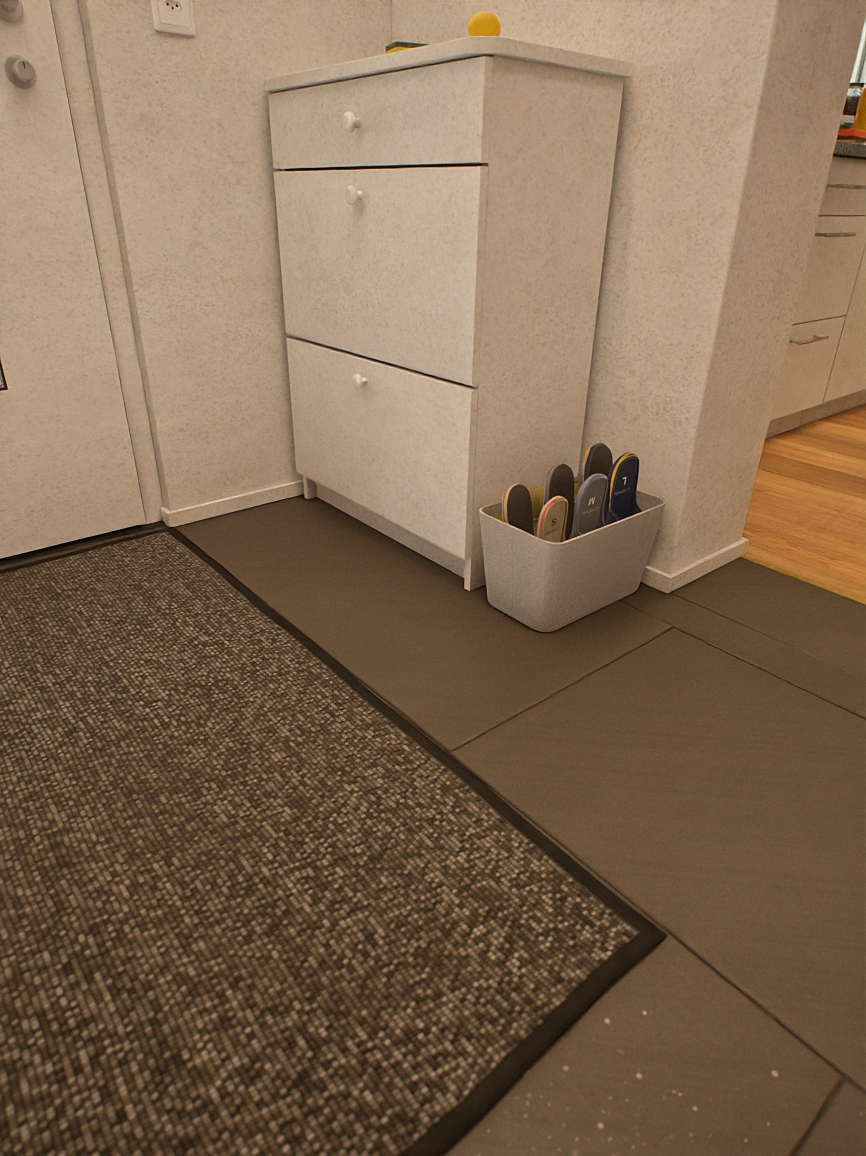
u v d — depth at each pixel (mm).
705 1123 675
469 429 1397
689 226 1319
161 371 1702
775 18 1122
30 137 1400
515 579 1420
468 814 1000
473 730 1165
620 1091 698
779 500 2094
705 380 1383
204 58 1519
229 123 1596
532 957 813
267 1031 736
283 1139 652
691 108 1256
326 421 1799
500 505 1483
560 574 1350
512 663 1336
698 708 1228
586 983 787
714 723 1193
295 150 1571
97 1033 731
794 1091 700
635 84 1321
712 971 809
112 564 1653
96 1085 689
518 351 1402
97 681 1257
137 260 1581
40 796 1016
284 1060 712
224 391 1819
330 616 1475
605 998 779
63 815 986
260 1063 709
